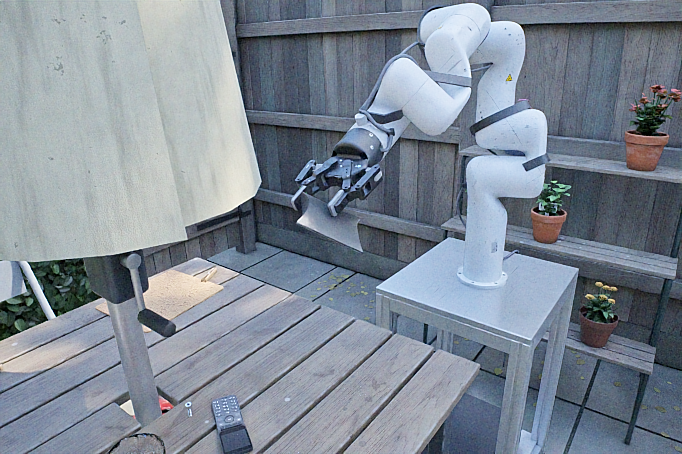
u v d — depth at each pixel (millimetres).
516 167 1031
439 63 858
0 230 453
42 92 428
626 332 1993
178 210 505
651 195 1786
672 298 1844
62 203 453
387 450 682
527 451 1369
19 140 432
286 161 2952
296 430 724
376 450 683
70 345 945
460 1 2009
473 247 1118
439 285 1149
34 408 777
